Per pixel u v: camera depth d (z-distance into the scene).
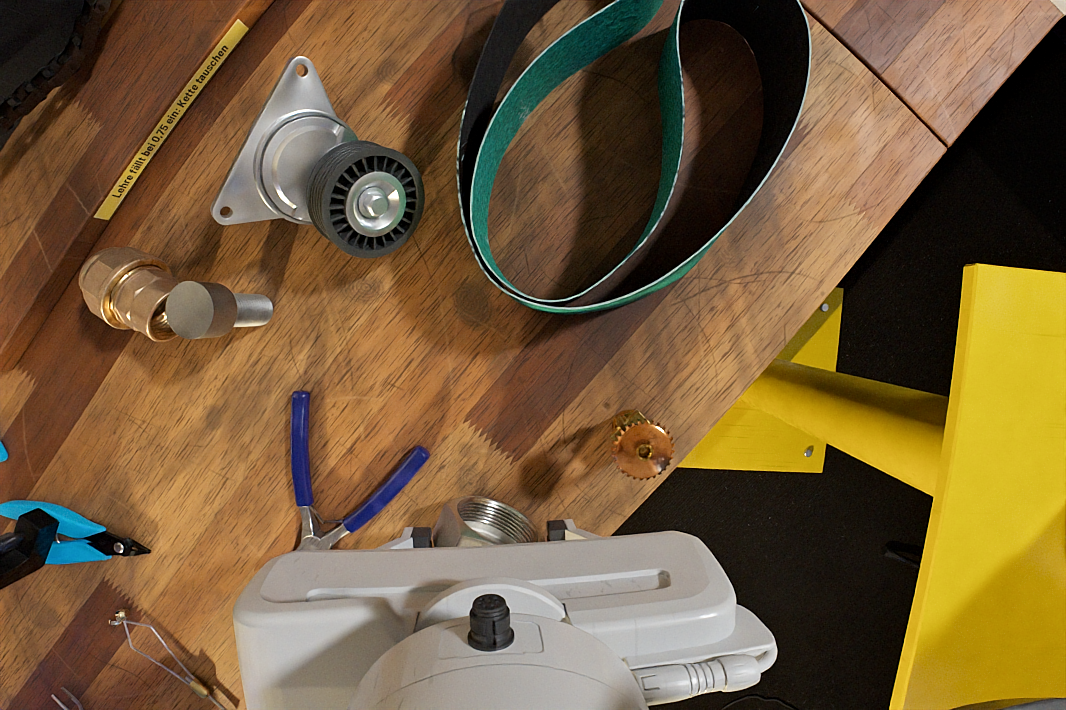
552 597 0.168
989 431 0.289
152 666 0.316
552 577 0.192
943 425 0.442
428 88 0.280
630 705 0.105
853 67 0.272
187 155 0.286
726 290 0.285
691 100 0.277
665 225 0.283
